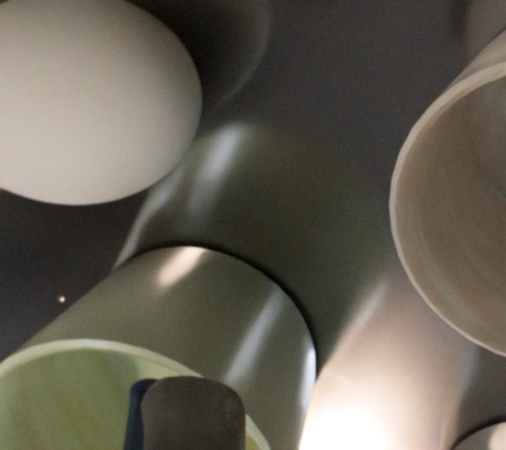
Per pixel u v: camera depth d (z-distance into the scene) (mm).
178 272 269
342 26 253
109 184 236
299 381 272
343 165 269
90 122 226
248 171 273
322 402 302
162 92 232
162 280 265
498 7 246
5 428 266
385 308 285
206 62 262
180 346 241
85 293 297
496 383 290
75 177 233
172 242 286
